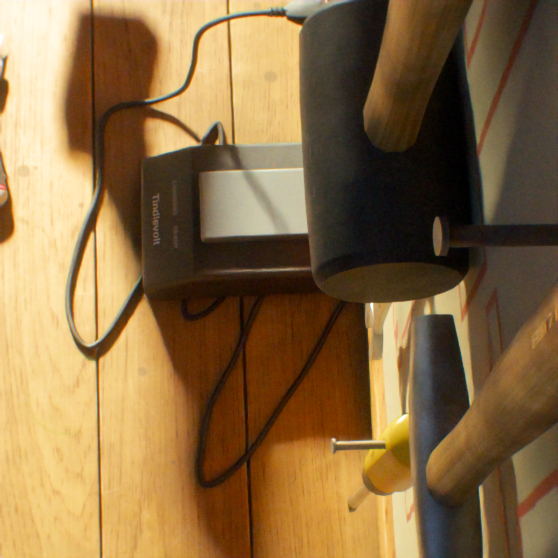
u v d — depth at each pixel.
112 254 1.291
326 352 1.273
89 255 1.290
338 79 0.536
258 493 1.241
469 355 0.564
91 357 1.267
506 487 0.491
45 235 1.294
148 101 1.319
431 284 0.547
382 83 0.485
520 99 0.433
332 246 0.527
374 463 0.679
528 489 0.450
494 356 0.504
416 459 0.481
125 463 1.245
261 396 1.262
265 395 1.263
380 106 0.499
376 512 1.240
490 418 0.368
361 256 0.520
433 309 0.673
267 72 1.337
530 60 0.415
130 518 1.234
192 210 1.236
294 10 1.152
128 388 1.261
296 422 1.257
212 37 1.345
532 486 0.443
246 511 1.237
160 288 1.243
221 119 1.325
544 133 0.400
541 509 0.430
